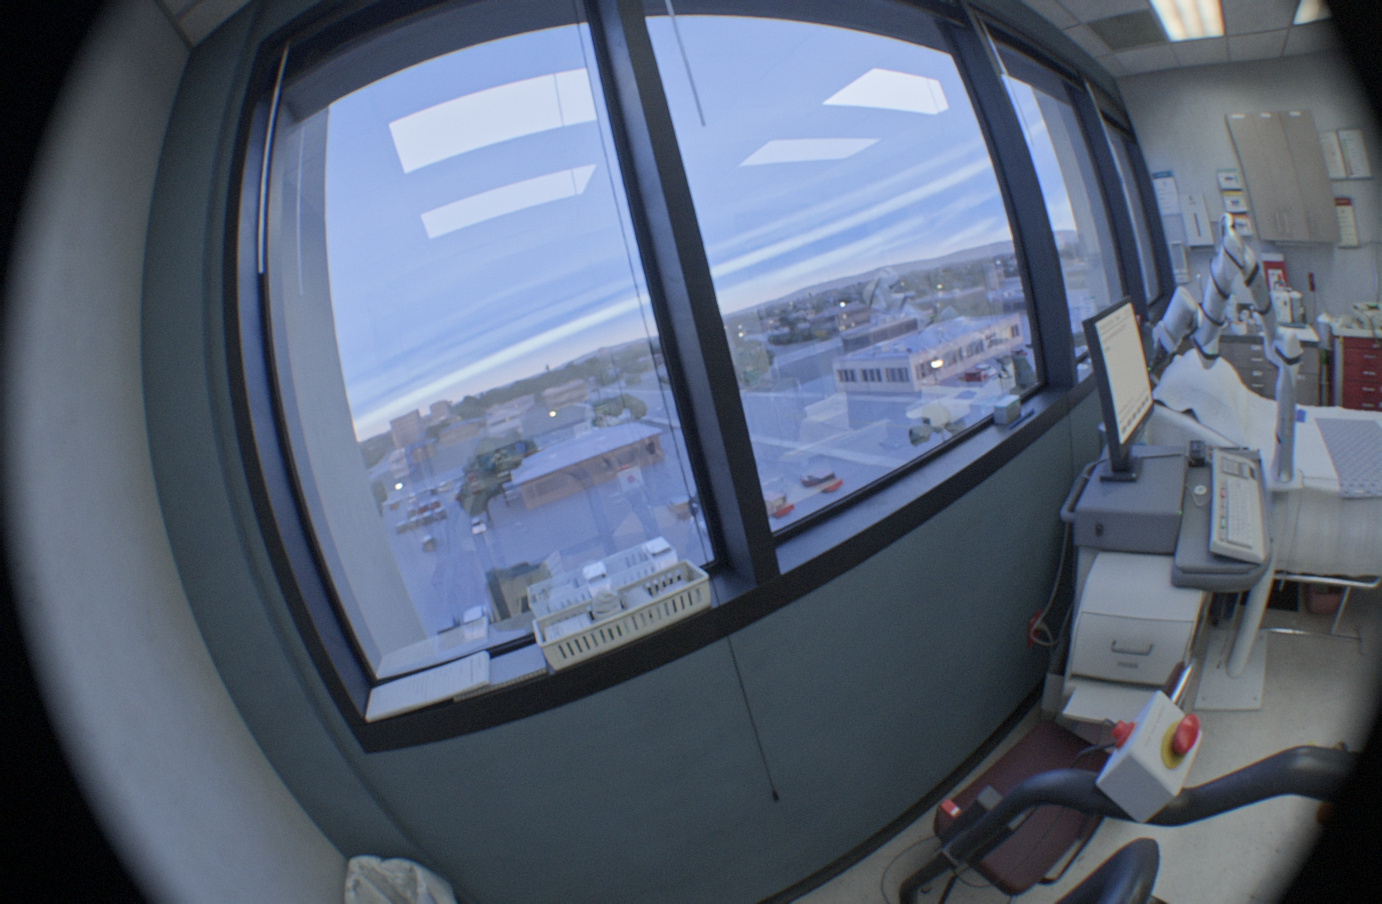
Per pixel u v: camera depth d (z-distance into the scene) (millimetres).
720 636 867
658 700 830
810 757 975
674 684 841
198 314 423
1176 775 155
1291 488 457
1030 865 502
